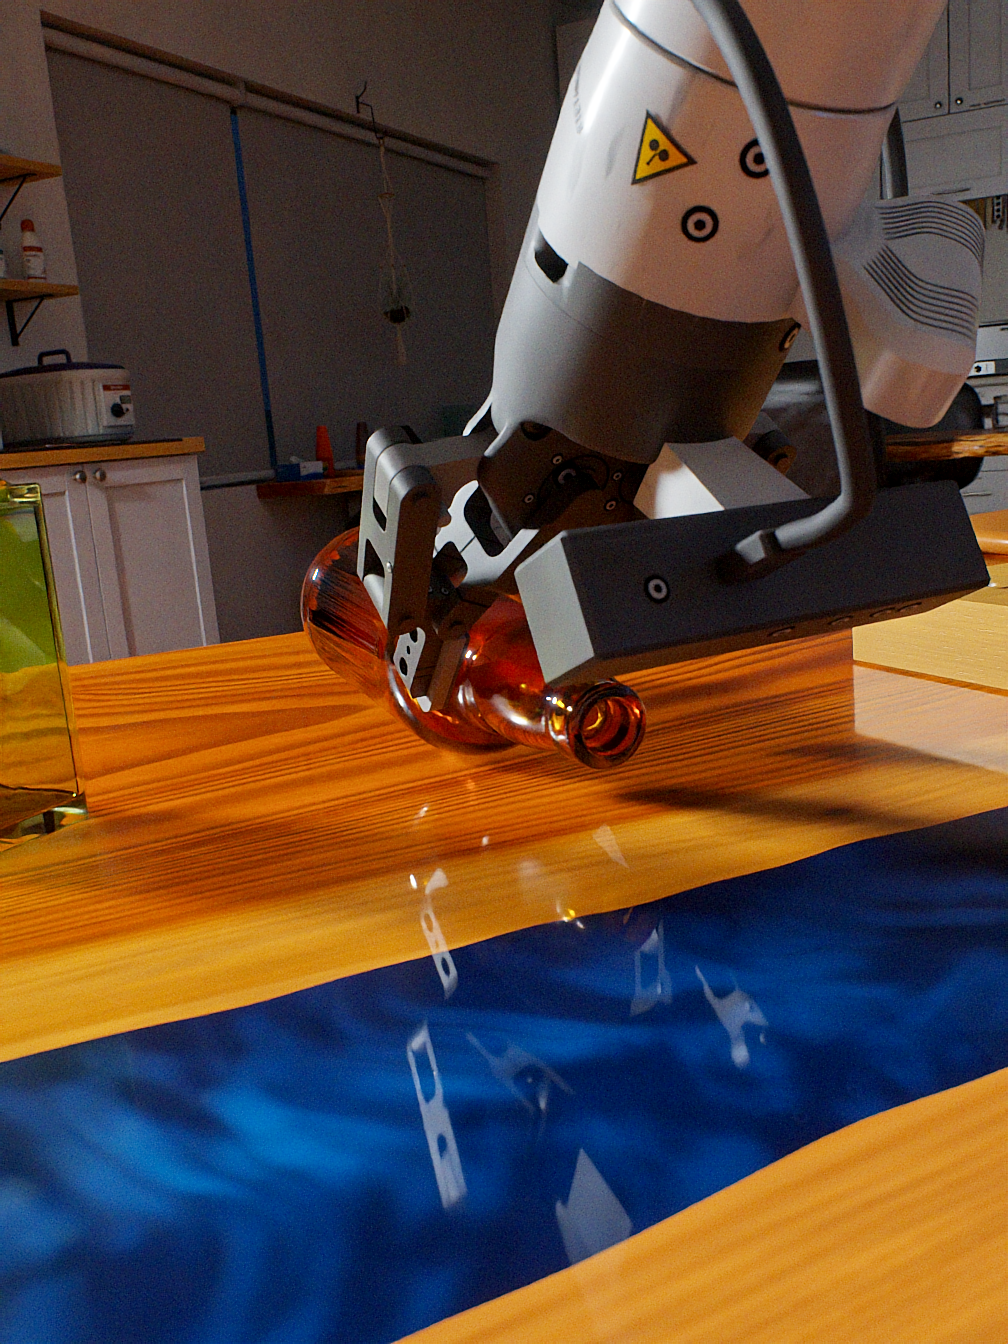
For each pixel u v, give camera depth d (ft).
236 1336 0.546
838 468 9.046
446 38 17.610
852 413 0.767
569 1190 0.629
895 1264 0.556
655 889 1.018
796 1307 0.535
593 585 0.871
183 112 13.149
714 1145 0.657
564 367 1.000
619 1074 0.736
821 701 1.604
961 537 1.042
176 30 12.634
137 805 1.389
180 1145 0.700
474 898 1.031
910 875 1.002
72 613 9.070
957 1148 0.637
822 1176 0.624
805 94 0.825
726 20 0.721
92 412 9.644
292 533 14.514
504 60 19.248
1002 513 3.032
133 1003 0.887
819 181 0.875
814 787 1.251
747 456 1.033
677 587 0.902
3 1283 0.594
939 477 13.073
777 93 0.712
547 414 1.034
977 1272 0.547
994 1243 0.564
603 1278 0.563
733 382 0.994
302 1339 0.540
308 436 15.241
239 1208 0.637
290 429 14.911
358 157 16.142
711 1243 0.580
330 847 1.191
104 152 12.145
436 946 0.941
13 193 10.818
